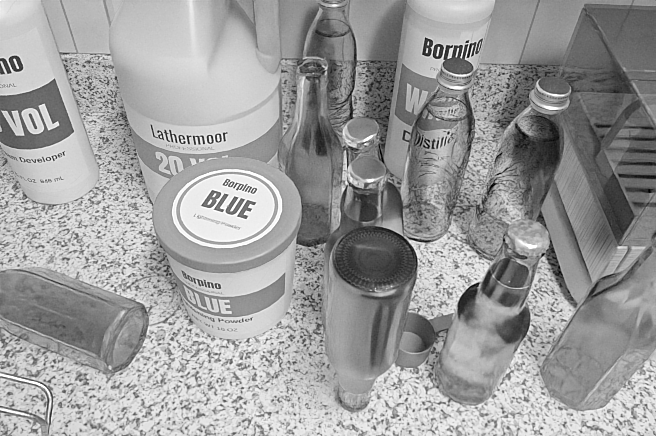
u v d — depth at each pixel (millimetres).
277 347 534
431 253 617
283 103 747
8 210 636
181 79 484
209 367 518
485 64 722
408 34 568
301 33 687
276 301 517
